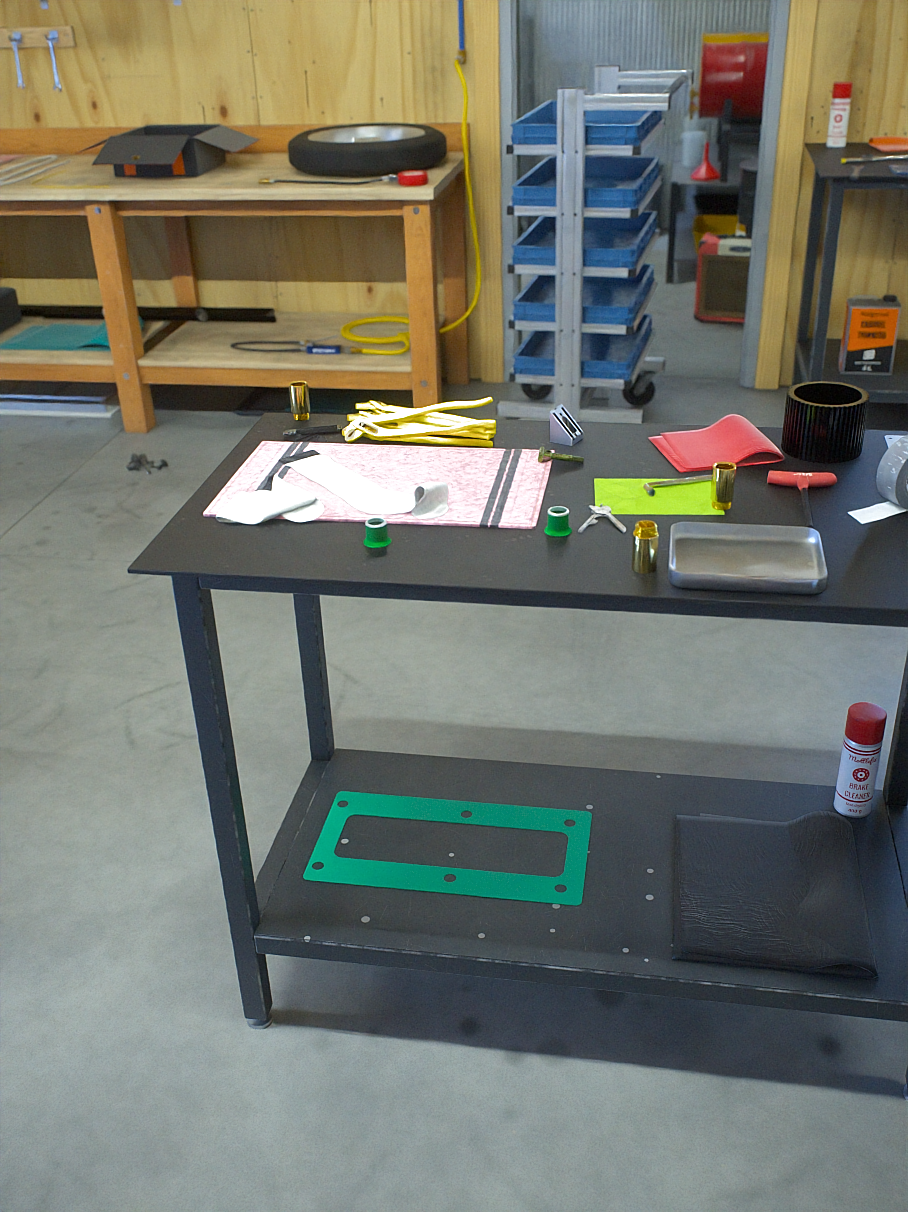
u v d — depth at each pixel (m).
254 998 2.026
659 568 1.546
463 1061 1.989
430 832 2.159
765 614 1.512
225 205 4.161
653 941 1.909
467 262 4.778
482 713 2.874
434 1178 1.804
